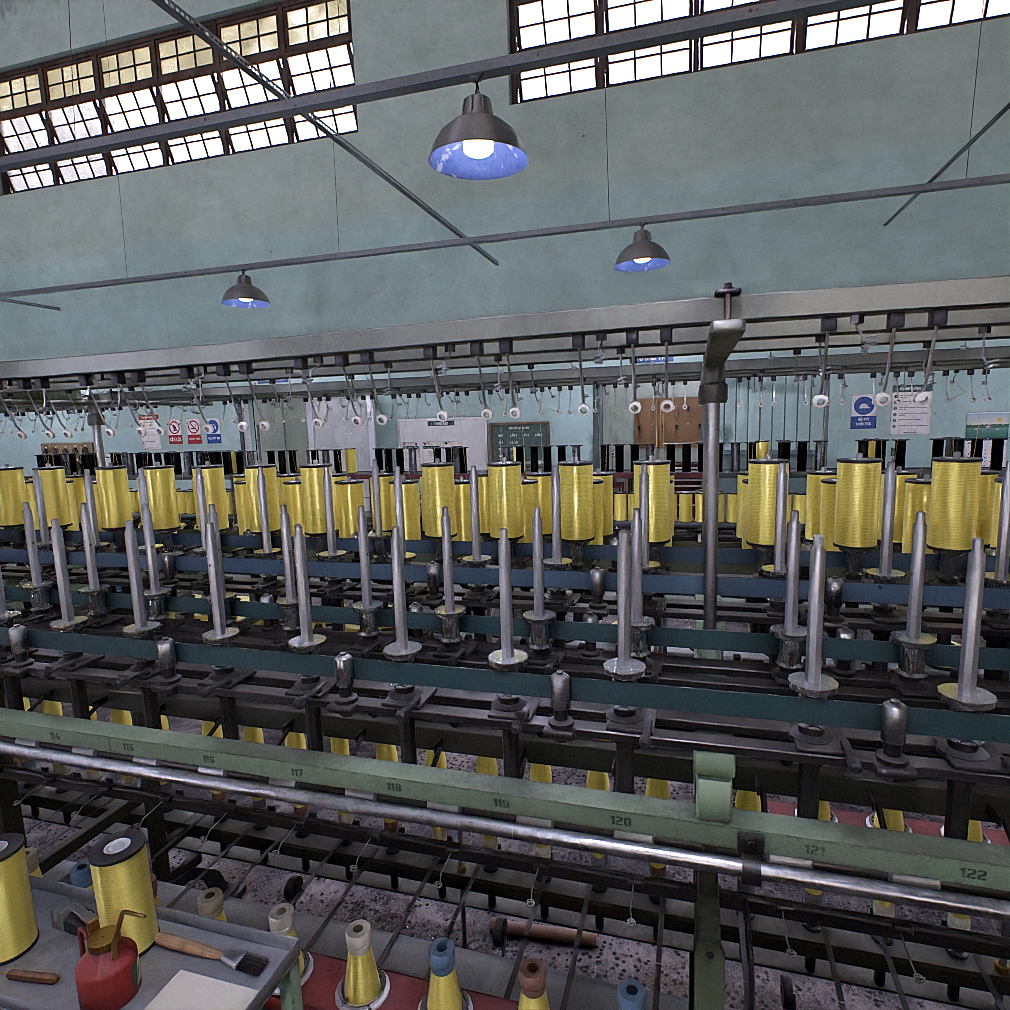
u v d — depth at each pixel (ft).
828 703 2.620
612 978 6.781
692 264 18.773
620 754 2.945
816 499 5.312
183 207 23.388
